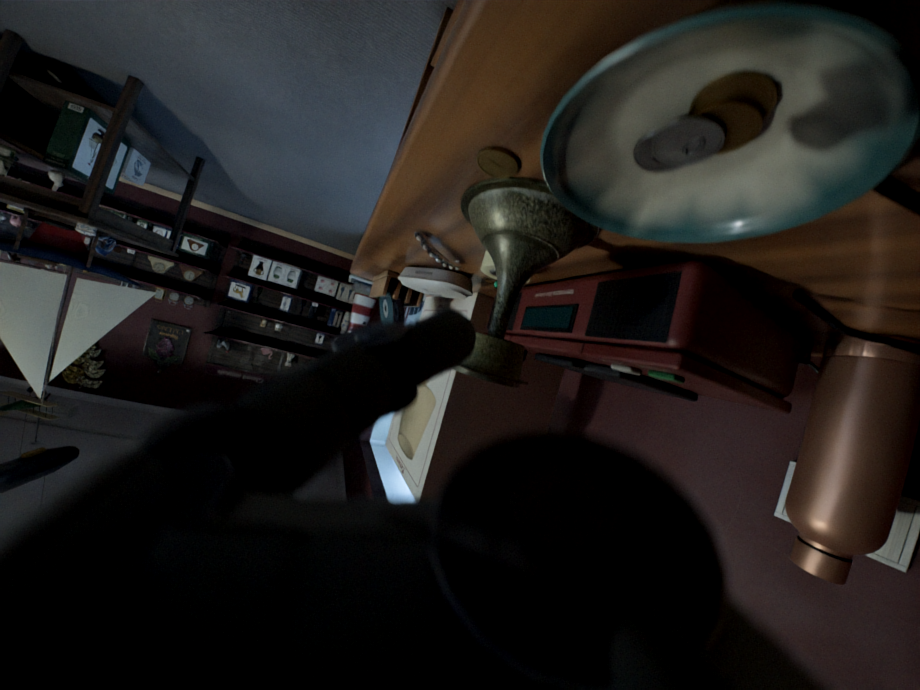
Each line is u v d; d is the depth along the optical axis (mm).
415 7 704
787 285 188
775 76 72
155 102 1391
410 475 578
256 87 1145
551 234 187
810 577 275
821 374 240
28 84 1089
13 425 2082
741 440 374
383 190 243
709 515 382
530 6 80
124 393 3084
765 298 218
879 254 126
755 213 113
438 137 153
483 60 103
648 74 84
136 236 1581
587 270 281
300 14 785
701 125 90
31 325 1299
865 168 73
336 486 2951
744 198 113
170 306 3205
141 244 1638
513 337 368
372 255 469
